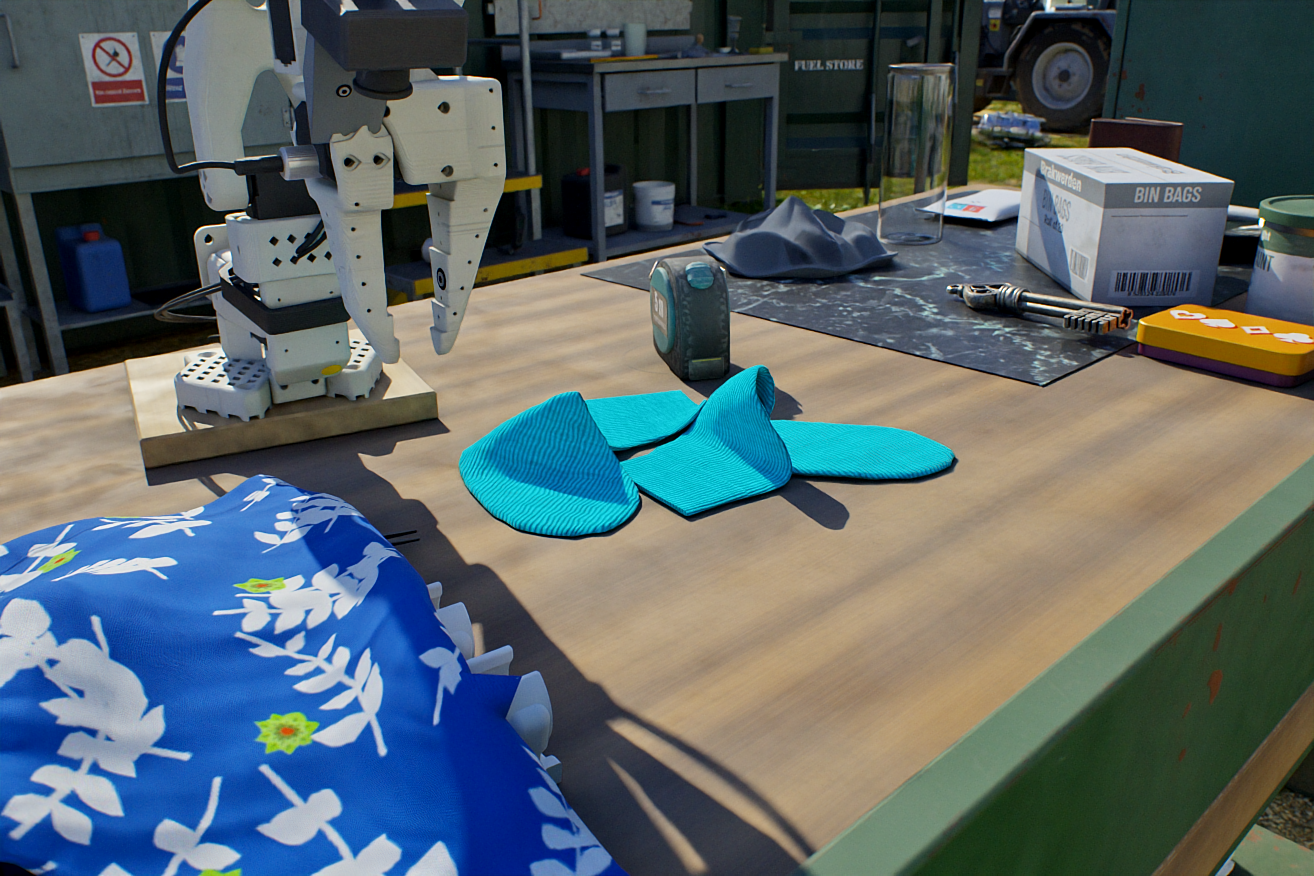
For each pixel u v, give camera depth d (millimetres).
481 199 396
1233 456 539
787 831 297
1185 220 776
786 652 380
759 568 437
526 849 264
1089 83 9563
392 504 499
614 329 767
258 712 310
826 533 466
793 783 316
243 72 489
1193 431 571
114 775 278
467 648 336
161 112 334
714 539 462
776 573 433
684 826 300
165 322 3991
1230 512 480
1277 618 301
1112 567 434
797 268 891
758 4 5613
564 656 379
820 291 857
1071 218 837
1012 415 597
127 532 406
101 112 3197
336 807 288
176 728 299
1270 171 1421
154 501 505
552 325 779
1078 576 428
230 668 322
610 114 5163
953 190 1325
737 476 514
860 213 1185
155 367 642
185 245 3956
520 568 440
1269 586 286
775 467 515
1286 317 722
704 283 643
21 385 667
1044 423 585
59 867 249
